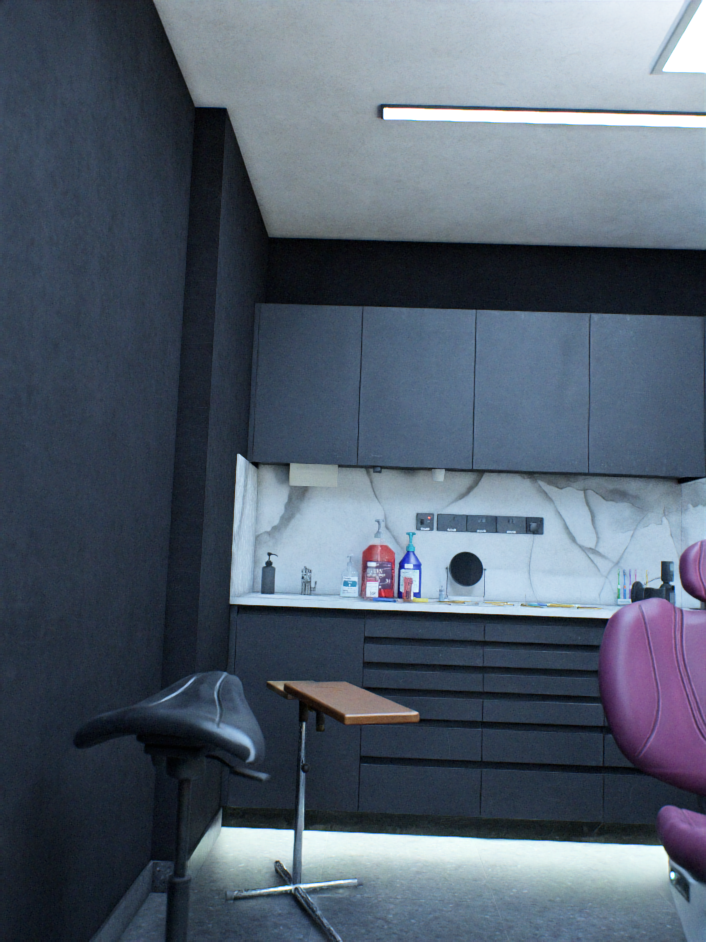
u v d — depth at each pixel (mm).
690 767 1946
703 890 1658
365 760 3507
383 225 4132
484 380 3875
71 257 1934
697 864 1598
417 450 3847
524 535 4147
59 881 1994
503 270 4296
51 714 1908
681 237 4145
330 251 4322
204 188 3071
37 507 1790
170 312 2847
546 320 3899
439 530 4148
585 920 2716
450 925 2641
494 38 2639
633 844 3481
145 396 2580
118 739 2424
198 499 2954
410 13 2534
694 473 3815
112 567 2314
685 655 2064
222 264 3130
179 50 2761
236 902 2758
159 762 1911
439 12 2524
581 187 3644
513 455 3837
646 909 2823
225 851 3232
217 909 2697
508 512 4160
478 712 3488
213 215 3060
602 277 4284
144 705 1892
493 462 3835
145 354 2564
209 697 1915
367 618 3567
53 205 1819
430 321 3908
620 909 2815
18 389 1676
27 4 1656
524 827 3495
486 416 3858
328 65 2815
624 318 3894
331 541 4160
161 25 2616
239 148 3401
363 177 3624
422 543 4151
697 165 3410
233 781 3476
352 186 3715
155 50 2559
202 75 2900
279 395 3884
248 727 1790
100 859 2297
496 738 3476
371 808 3455
